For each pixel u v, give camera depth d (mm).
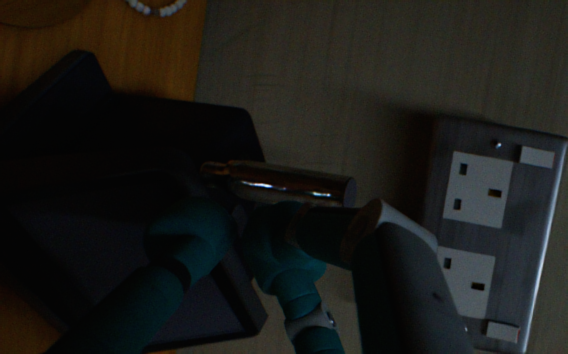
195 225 141
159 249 143
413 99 334
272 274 149
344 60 330
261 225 145
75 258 196
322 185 201
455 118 296
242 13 326
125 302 106
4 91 184
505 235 308
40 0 181
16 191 159
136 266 210
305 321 147
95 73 224
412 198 347
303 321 147
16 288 198
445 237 310
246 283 246
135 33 252
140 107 228
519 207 304
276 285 149
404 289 72
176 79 297
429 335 64
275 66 333
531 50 323
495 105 332
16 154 188
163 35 275
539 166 295
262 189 203
